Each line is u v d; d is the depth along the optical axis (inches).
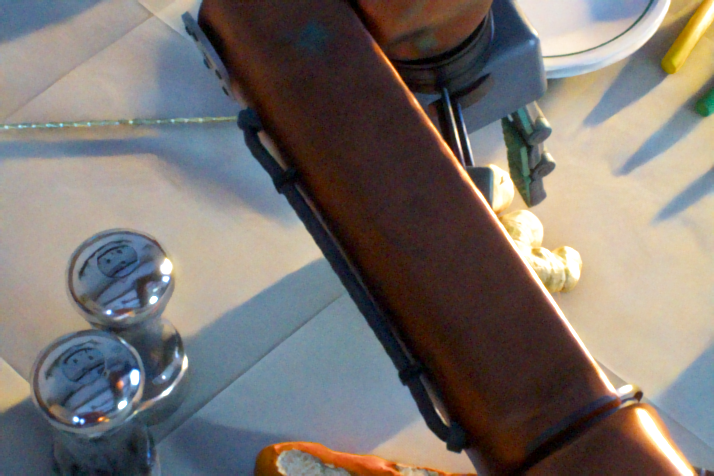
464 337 28.98
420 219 29.63
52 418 36.51
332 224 30.25
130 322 38.05
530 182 41.25
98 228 44.80
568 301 43.62
